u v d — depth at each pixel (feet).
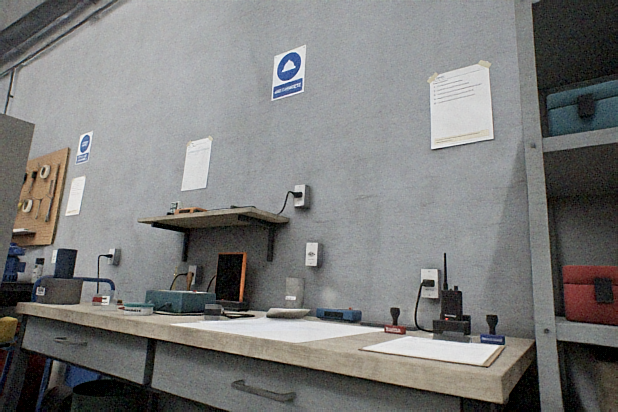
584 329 2.356
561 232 3.788
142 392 5.055
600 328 2.317
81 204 9.492
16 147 5.292
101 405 4.742
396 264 4.675
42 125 11.937
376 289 4.758
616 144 2.476
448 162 4.560
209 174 6.988
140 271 7.585
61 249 5.204
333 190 5.400
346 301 4.956
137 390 5.601
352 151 5.347
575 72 3.737
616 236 3.545
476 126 4.446
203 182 7.016
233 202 6.497
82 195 9.553
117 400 4.809
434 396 2.075
